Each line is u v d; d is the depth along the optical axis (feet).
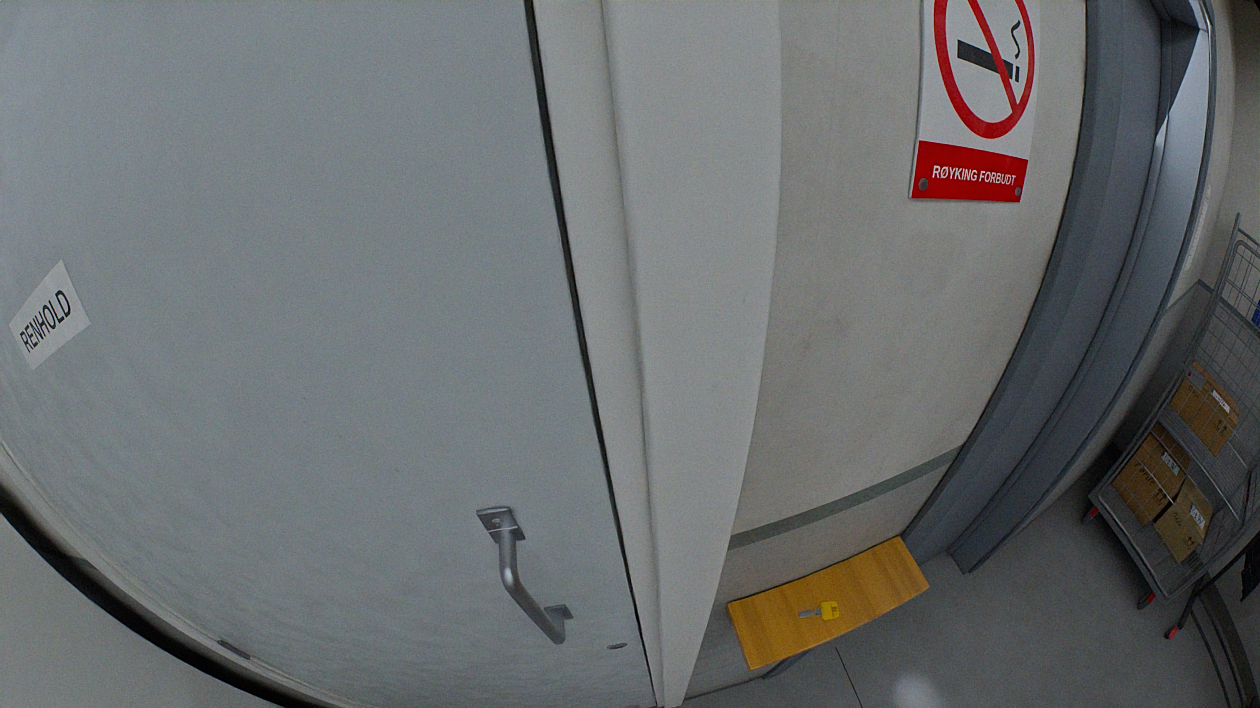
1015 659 2.680
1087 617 2.502
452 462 0.696
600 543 0.948
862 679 3.292
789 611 1.308
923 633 3.493
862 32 0.370
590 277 0.518
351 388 0.566
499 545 0.821
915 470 1.104
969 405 0.962
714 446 0.702
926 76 0.402
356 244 0.446
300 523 0.738
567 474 0.768
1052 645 2.532
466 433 0.662
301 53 0.292
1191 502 1.762
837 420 0.819
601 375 0.613
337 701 2.009
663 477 0.726
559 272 0.530
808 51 0.386
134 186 0.281
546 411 0.665
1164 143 0.850
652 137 0.392
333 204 0.409
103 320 0.354
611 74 0.364
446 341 0.555
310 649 1.308
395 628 1.153
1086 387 2.201
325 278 0.460
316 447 0.619
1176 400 2.198
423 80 0.356
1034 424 2.575
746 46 0.343
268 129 0.330
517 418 0.662
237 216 0.374
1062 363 2.074
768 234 0.482
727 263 0.497
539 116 0.411
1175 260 1.064
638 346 0.570
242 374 0.503
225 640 1.284
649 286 0.496
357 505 0.727
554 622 1.107
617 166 0.441
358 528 0.773
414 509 0.759
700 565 1.003
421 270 0.488
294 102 0.323
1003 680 2.550
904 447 0.983
